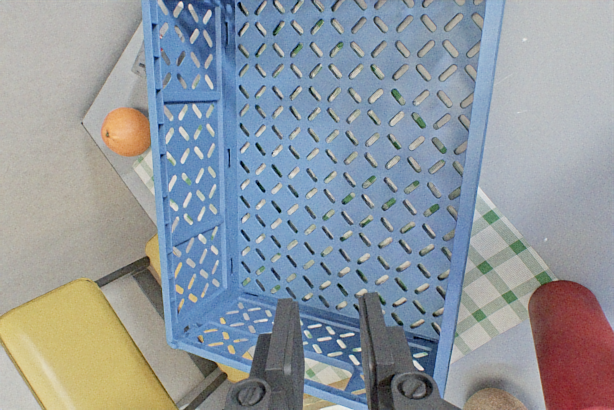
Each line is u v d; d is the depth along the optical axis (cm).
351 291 43.2
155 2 31.5
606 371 23.6
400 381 11.1
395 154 37.7
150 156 51.6
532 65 32.2
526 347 37.9
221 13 38.8
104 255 115.7
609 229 32.8
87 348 74.0
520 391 39.2
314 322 43.5
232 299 47.0
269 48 40.3
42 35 40.9
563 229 34.2
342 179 40.5
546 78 32.1
